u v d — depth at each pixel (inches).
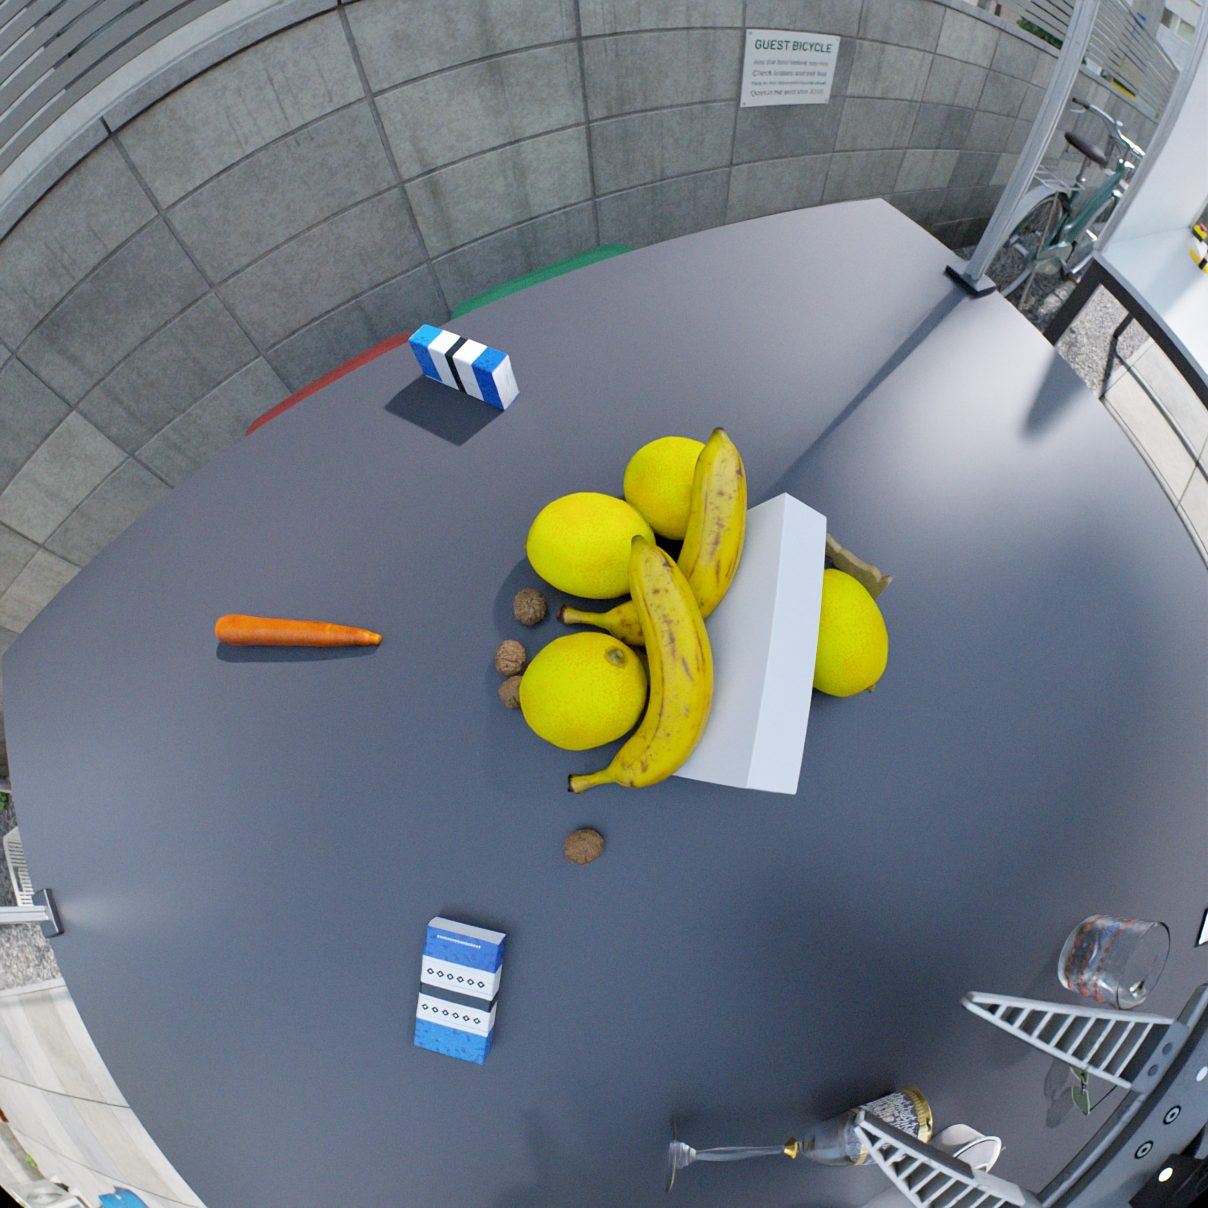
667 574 11.56
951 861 11.94
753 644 11.38
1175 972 7.77
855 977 11.02
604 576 13.40
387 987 11.57
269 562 16.63
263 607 16.03
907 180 49.84
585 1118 9.82
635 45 25.12
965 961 10.64
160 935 11.68
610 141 33.18
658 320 19.39
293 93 18.14
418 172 28.57
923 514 15.85
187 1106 8.49
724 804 13.22
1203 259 24.76
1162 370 60.65
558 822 13.31
